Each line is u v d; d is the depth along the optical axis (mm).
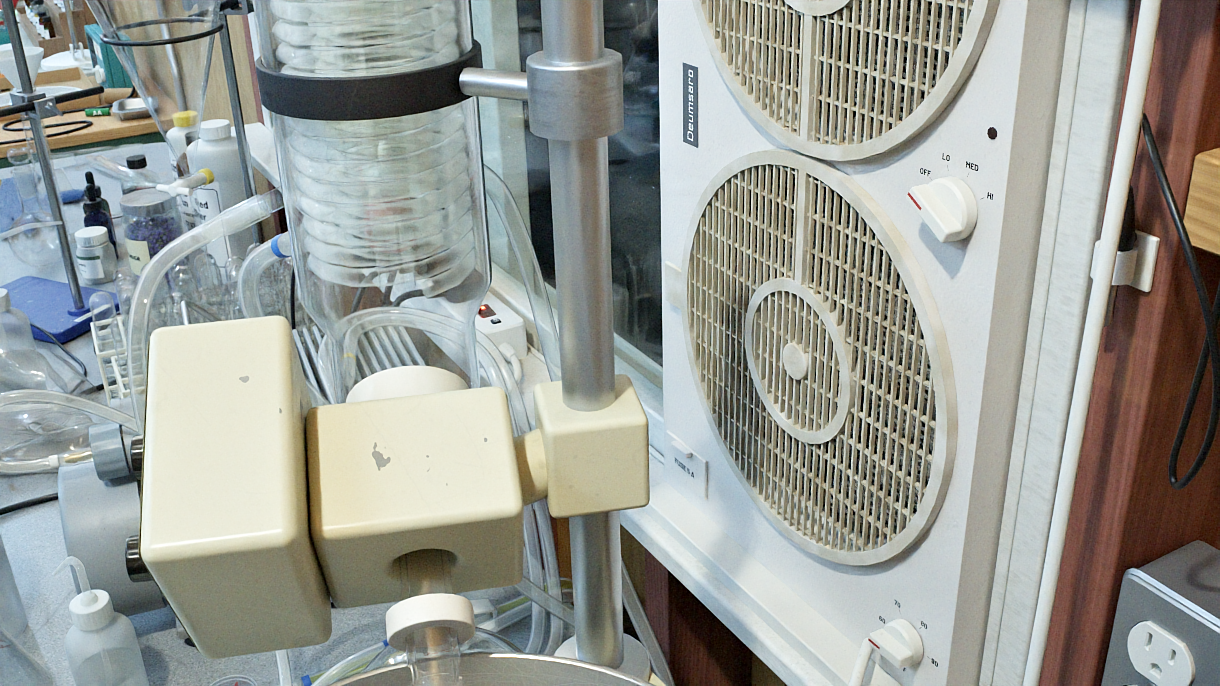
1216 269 501
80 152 2380
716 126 711
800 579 751
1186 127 463
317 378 998
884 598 676
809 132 624
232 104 1499
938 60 531
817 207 634
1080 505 559
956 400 583
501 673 538
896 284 632
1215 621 513
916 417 604
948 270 567
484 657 534
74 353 1508
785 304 682
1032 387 569
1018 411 581
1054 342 550
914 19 539
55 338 1523
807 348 676
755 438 748
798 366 681
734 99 688
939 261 571
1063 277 536
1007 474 602
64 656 985
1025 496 590
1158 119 473
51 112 1438
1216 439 553
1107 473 540
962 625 632
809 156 633
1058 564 523
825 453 686
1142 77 433
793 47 619
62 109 2523
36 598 1056
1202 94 454
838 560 695
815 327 664
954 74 523
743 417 755
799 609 746
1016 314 558
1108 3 480
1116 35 481
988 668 647
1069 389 551
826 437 675
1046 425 566
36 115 1432
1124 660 561
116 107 2459
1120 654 562
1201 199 465
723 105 699
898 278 630
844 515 684
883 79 602
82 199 2054
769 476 744
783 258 718
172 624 1019
